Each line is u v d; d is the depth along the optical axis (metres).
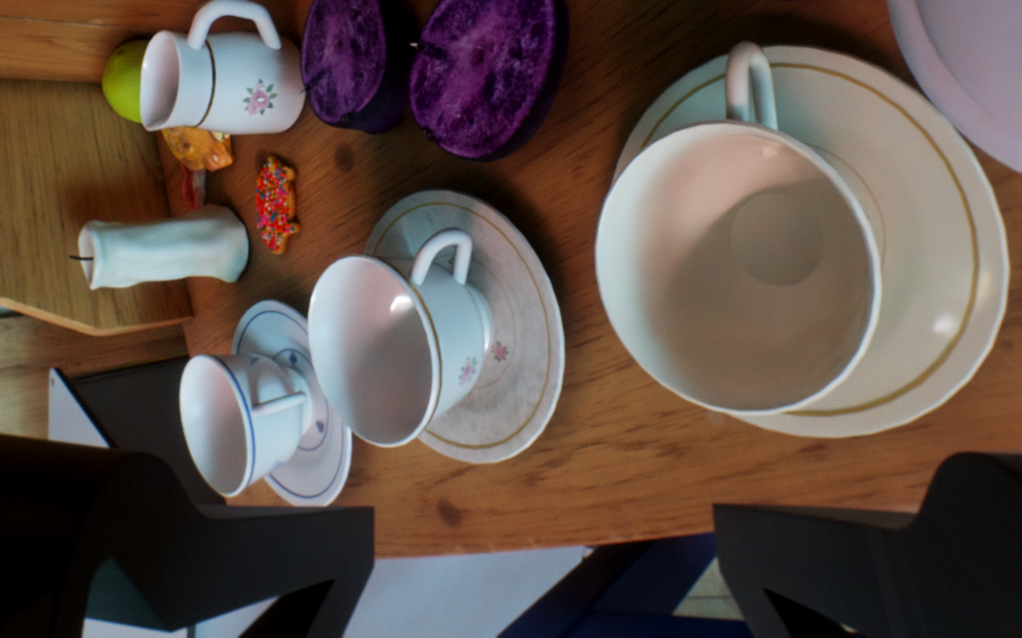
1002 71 0.104
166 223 0.474
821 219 0.217
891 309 0.205
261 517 0.075
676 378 0.200
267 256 0.480
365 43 0.369
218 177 0.537
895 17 0.122
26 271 0.485
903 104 0.203
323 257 0.434
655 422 0.268
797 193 0.223
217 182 0.537
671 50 0.281
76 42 0.546
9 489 0.052
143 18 0.551
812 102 0.227
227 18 0.543
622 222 0.226
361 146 0.416
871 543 0.059
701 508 0.250
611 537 0.276
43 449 0.057
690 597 1.050
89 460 0.055
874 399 0.200
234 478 0.394
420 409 0.310
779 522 0.077
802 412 0.215
